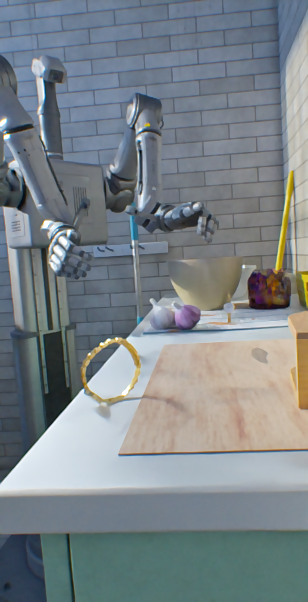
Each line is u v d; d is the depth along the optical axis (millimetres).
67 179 1180
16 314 1336
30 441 1344
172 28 1762
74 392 1429
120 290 1893
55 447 313
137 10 1765
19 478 272
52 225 939
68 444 317
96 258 1886
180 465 275
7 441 2007
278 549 261
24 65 1822
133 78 1794
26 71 1824
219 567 265
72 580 279
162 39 1769
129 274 1882
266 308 899
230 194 1814
